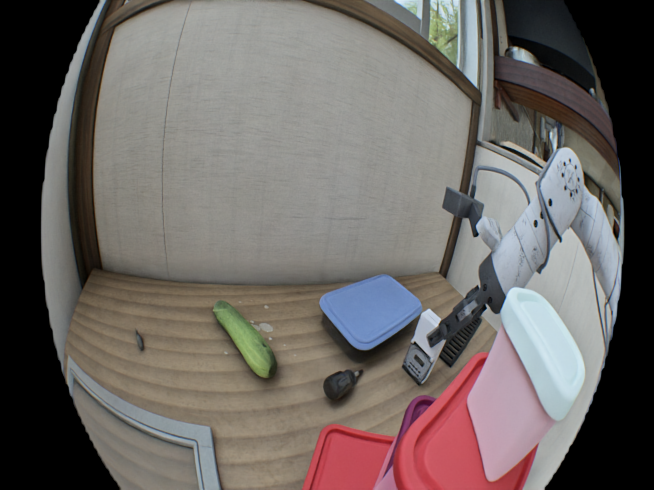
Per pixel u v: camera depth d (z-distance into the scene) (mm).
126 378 171
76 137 144
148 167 335
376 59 465
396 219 633
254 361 297
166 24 242
